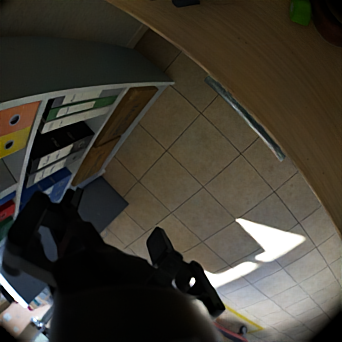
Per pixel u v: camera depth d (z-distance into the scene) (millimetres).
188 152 1198
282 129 178
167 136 1210
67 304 56
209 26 168
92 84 513
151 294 62
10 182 527
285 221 1108
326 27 101
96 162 1182
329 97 146
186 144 1186
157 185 1350
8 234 69
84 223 114
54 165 702
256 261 1279
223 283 1460
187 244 1435
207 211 1283
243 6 147
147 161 1316
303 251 1117
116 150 1267
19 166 508
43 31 517
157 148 1260
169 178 1300
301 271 1167
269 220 1148
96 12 638
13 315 3565
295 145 177
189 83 1059
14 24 386
